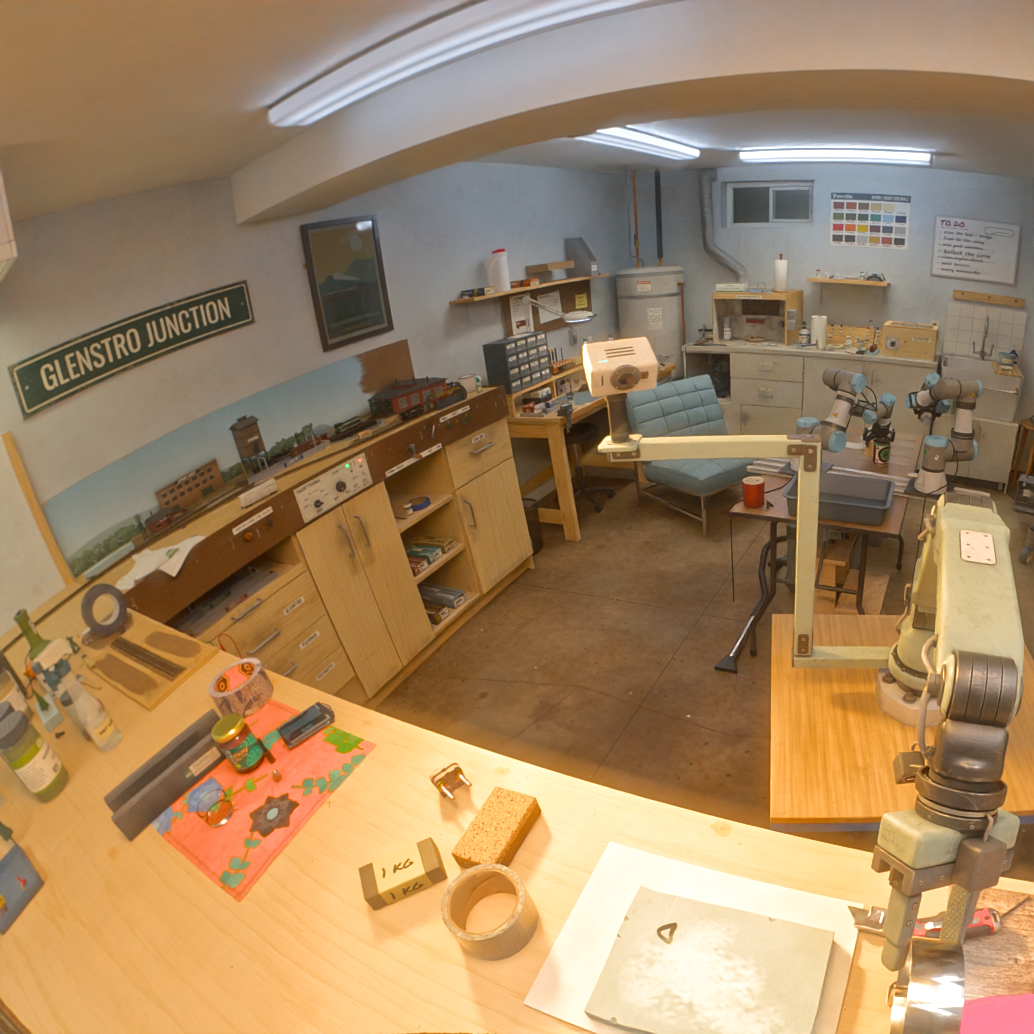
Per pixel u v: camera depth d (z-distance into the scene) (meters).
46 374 0.958
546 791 0.732
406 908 0.578
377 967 0.515
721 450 0.882
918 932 0.568
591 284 4.016
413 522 2.329
